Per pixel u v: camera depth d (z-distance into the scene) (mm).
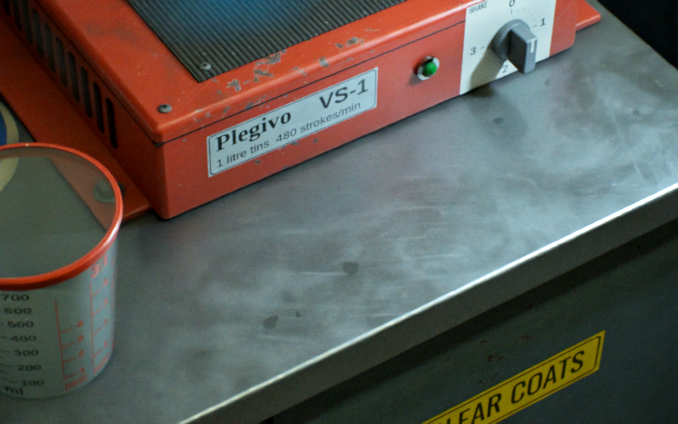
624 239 1223
